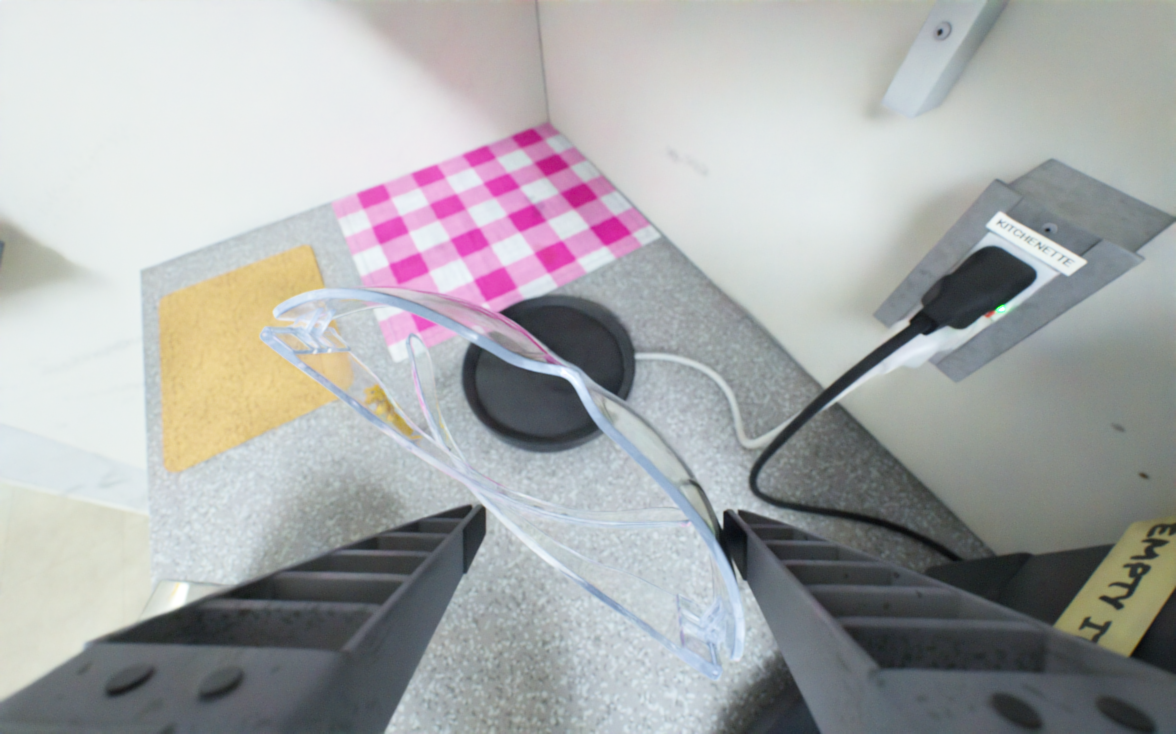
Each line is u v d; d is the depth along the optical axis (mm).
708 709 305
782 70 323
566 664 321
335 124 562
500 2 561
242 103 498
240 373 465
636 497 385
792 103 328
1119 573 176
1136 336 222
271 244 578
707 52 375
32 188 458
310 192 607
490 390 430
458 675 319
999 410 300
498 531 373
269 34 468
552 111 695
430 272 540
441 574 92
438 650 328
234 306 517
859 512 373
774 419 421
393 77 559
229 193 556
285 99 516
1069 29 195
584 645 327
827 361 421
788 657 80
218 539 376
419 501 389
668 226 555
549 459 406
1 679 1070
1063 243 193
